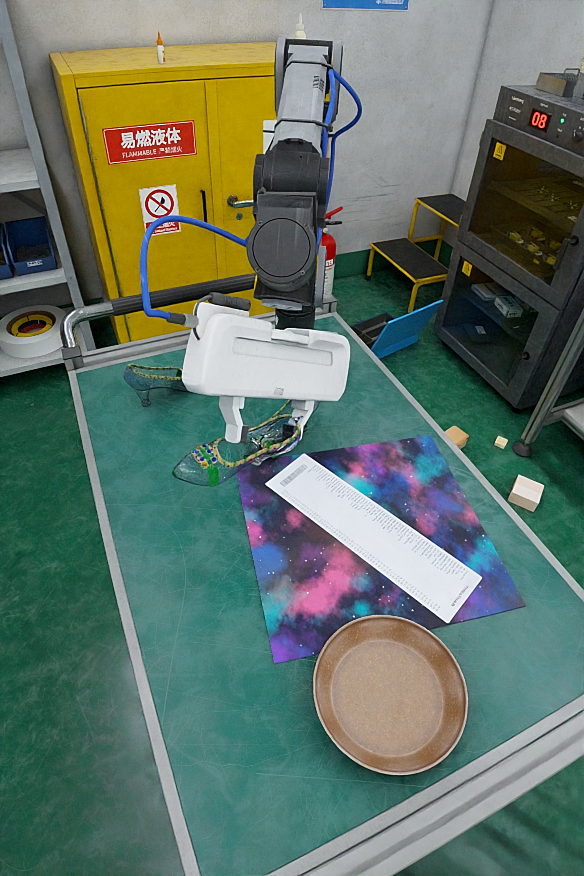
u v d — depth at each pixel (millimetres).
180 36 1826
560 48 1966
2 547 1604
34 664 1353
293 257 422
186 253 1937
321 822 417
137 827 1107
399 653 519
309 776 442
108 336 2432
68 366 825
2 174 1643
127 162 1635
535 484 1806
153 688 490
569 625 549
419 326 2362
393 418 775
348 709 479
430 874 1063
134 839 1090
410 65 2242
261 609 553
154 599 556
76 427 1995
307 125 512
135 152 1625
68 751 1209
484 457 1960
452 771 447
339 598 563
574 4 1852
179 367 843
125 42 1770
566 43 1936
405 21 2101
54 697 1297
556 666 517
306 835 410
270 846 404
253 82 1624
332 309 976
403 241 2779
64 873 1037
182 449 714
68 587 1519
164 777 437
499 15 2173
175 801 424
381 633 529
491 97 2359
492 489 683
